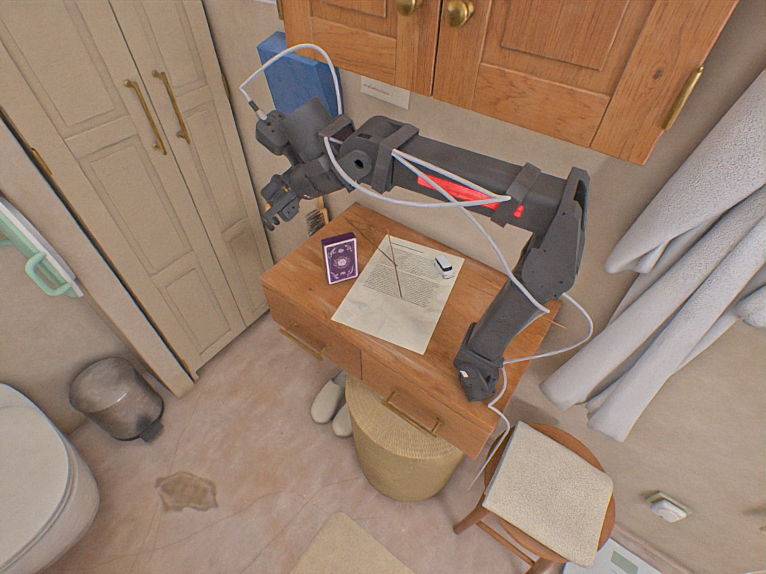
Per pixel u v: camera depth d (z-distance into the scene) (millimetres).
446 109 778
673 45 396
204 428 1524
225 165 1265
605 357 800
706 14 370
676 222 568
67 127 882
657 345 701
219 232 1367
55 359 1329
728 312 630
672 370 724
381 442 978
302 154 506
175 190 1159
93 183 978
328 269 876
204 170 1213
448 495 1386
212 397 1608
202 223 1298
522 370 776
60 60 817
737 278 561
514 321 544
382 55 597
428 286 914
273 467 1436
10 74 764
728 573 1138
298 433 1519
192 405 1584
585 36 436
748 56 489
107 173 989
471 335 644
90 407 1298
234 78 1109
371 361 833
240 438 1502
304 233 1401
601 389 897
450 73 551
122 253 1114
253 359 1727
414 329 834
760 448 821
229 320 1621
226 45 1046
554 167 720
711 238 559
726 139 486
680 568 1258
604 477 970
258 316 1770
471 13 485
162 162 1089
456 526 1290
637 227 627
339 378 1660
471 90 548
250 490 1385
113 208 1044
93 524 1309
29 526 919
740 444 845
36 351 1266
